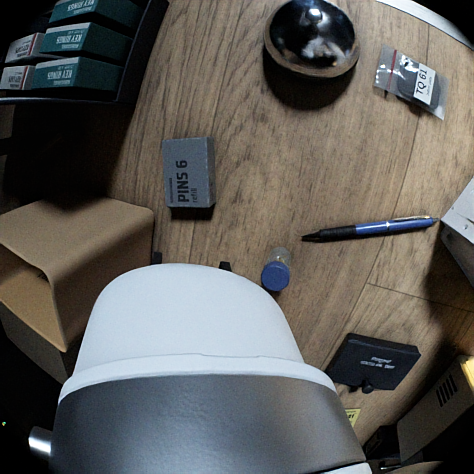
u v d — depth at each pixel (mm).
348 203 230
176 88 228
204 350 58
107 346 57
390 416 312
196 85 223
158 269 85
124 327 62
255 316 77
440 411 223
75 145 273
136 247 256
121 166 268
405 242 228
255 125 226
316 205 238
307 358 299
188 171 233
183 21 200
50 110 264
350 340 260
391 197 218
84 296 185
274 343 70
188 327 64
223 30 198
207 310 71
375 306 257
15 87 164
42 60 183
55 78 154
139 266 273
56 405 1907
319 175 228
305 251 255
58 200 246
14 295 196
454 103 169
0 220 174
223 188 252
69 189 296
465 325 236
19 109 275
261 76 209
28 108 271
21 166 254
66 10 129
